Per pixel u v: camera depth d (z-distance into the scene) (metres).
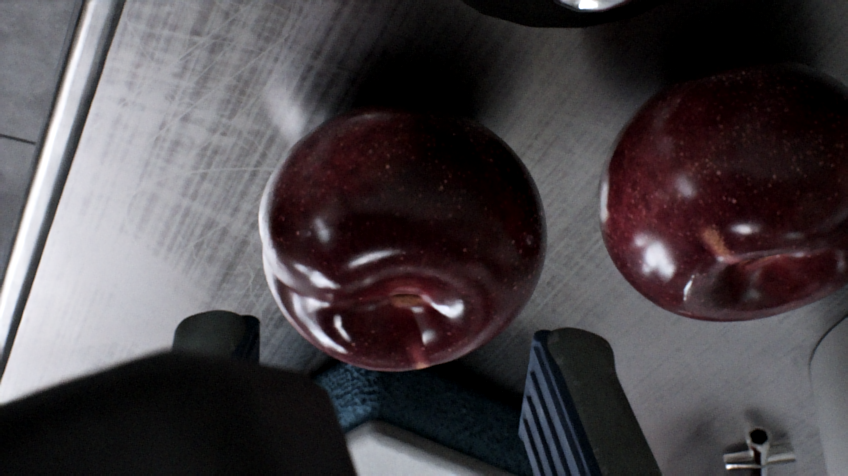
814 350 0.328
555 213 0.269
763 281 0.221
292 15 0.216
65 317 0.292
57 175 0.244
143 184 0.252
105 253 0.272
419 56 0.226
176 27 0.217
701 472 0.390
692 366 0.331
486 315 0.218
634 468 0.156
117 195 0.255
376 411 0.293
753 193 0.198
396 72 0.230
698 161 0.201
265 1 0.213
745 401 0.351
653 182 0.207
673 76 0.235
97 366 0.312
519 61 0.229
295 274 0.213
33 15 1.379
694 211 0.202
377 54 0.225
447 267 0.208
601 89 0.237
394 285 0.216
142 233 0.266
